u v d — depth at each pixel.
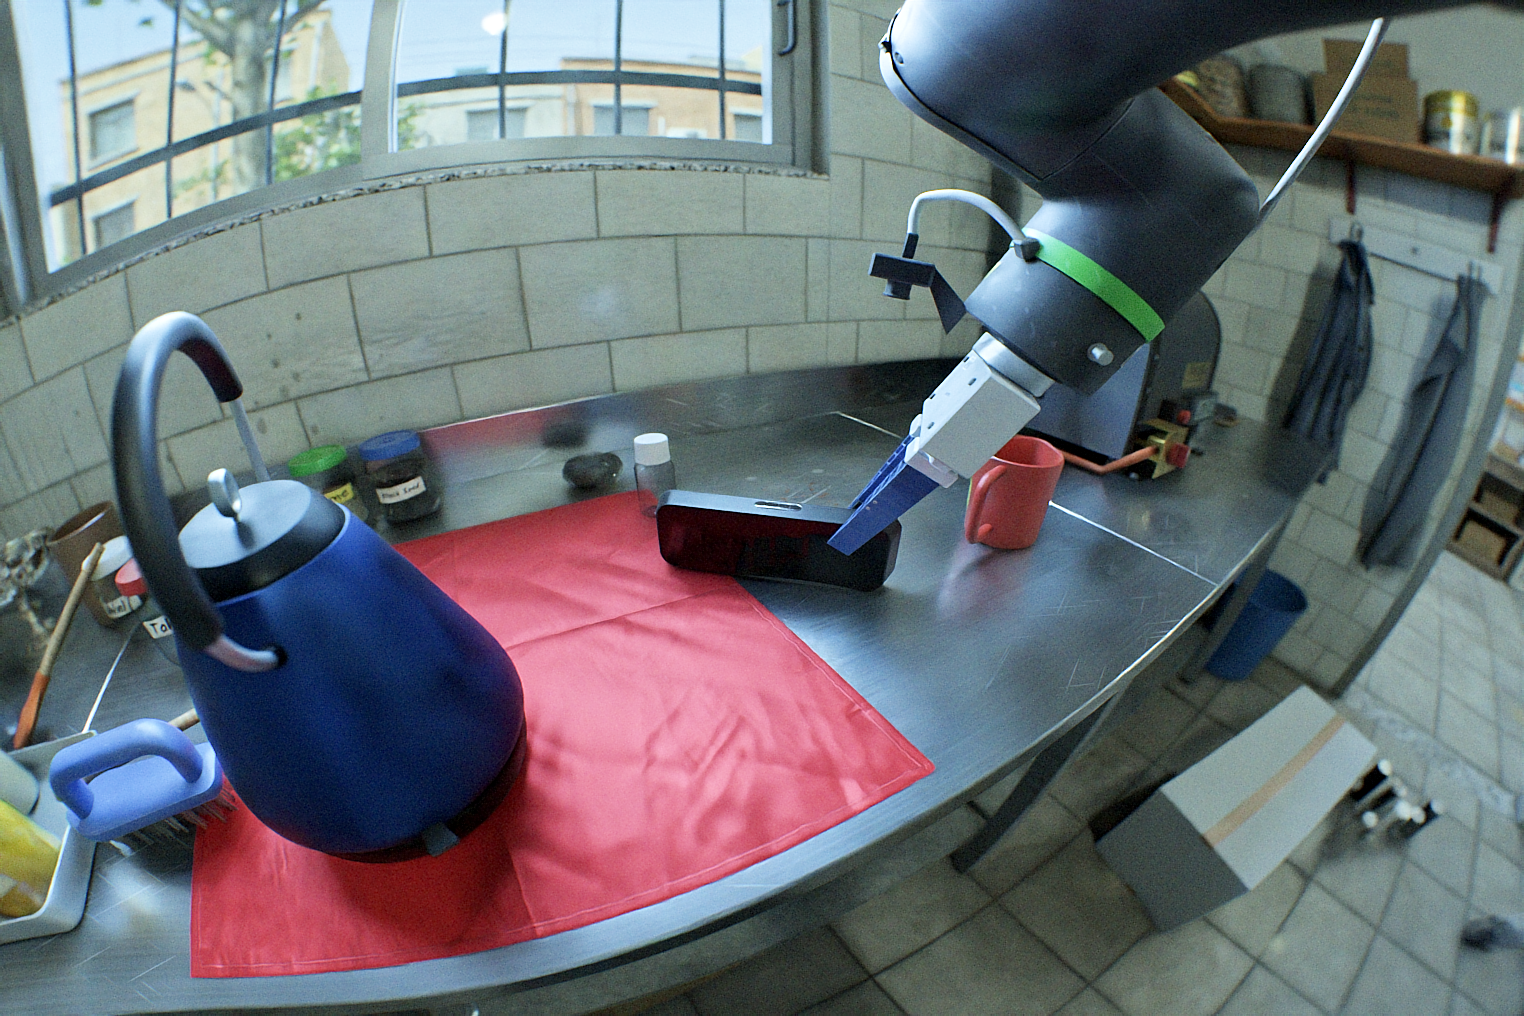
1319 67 0.501
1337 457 0.969
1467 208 0.380
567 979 0.170
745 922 0.657
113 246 0.278
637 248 0.608
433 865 0.198
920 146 0.700
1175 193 0.178
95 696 0.224
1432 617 1.291
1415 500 0.755
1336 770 0.630
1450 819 0.503
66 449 0.305
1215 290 1.215
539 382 0.638
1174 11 0.056
